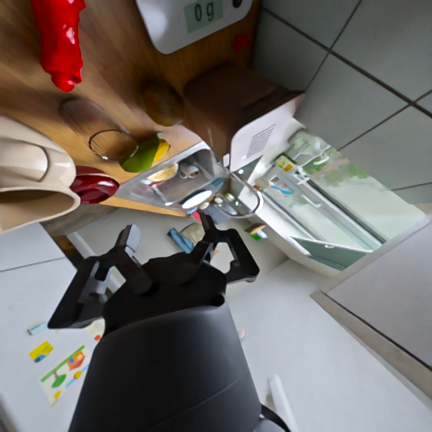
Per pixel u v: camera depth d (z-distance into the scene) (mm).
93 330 930
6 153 139
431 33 144
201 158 711
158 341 59
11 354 645
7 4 125
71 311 88
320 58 217
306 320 1023
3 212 172
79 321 89
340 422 558
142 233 2120
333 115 262
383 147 244
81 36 160
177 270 101
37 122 206
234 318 1470
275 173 888
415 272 160
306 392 686
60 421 608
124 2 155
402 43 159
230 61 268
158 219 2152
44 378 660
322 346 824
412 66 165
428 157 213
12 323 714
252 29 245
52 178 150
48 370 685
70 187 258
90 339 885
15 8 128
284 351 911
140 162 327
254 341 1096
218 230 150
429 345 107
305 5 188
